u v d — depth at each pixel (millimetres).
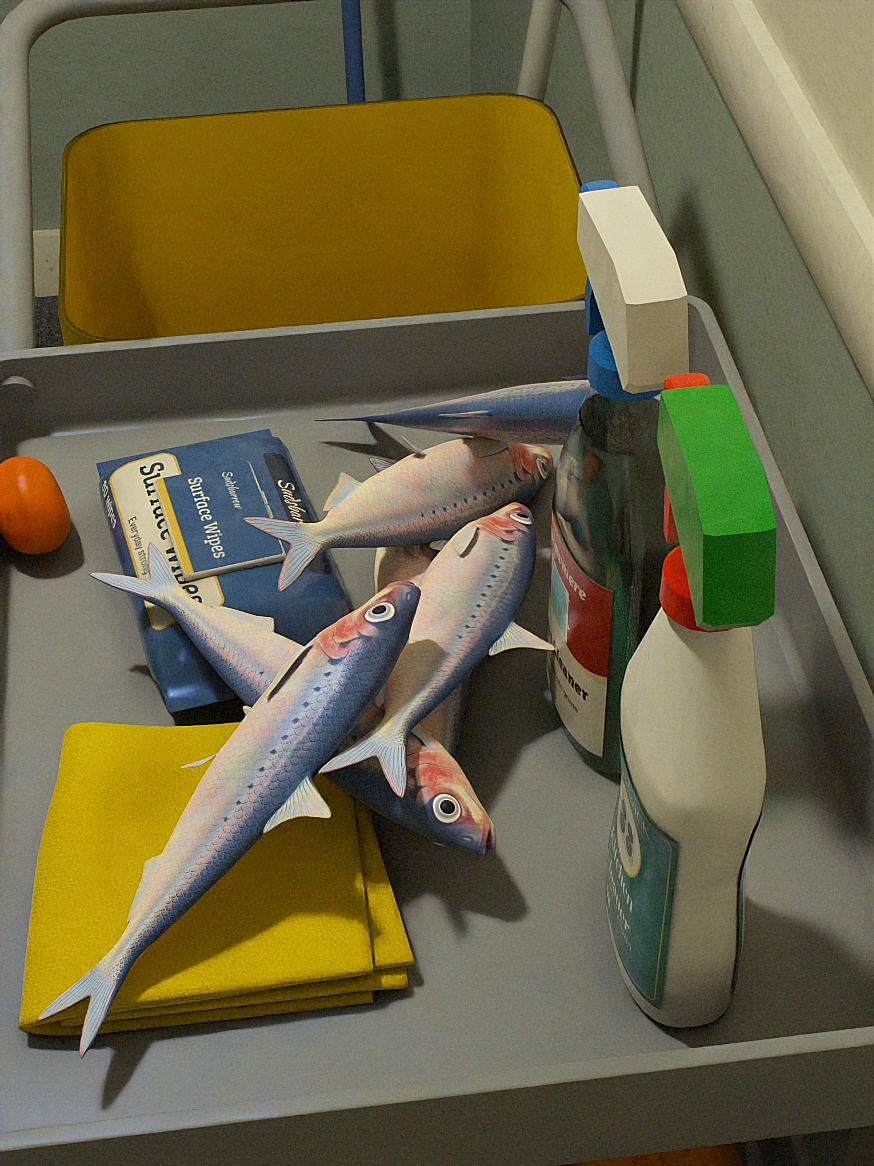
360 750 821
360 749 821
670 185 1477
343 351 1095
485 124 1318
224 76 2544
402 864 866
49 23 1245
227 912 822
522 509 988
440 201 1354
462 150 1329
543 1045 794
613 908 810
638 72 1550
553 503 877
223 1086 782
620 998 811
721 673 690
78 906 821
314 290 1390
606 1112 739
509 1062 788
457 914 845
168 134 1291
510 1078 722
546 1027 801
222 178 1319
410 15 2520
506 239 1378
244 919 819
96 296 1338
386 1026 802
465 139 1323
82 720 935
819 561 1177
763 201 1222
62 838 840
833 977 817
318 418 1110
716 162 1330
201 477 997
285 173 1323
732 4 1207
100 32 2480
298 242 1361
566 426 943
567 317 1100
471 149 1329
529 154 1323
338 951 806
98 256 1328
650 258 747
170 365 1086
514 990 814
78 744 865
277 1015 807
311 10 2498
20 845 877
